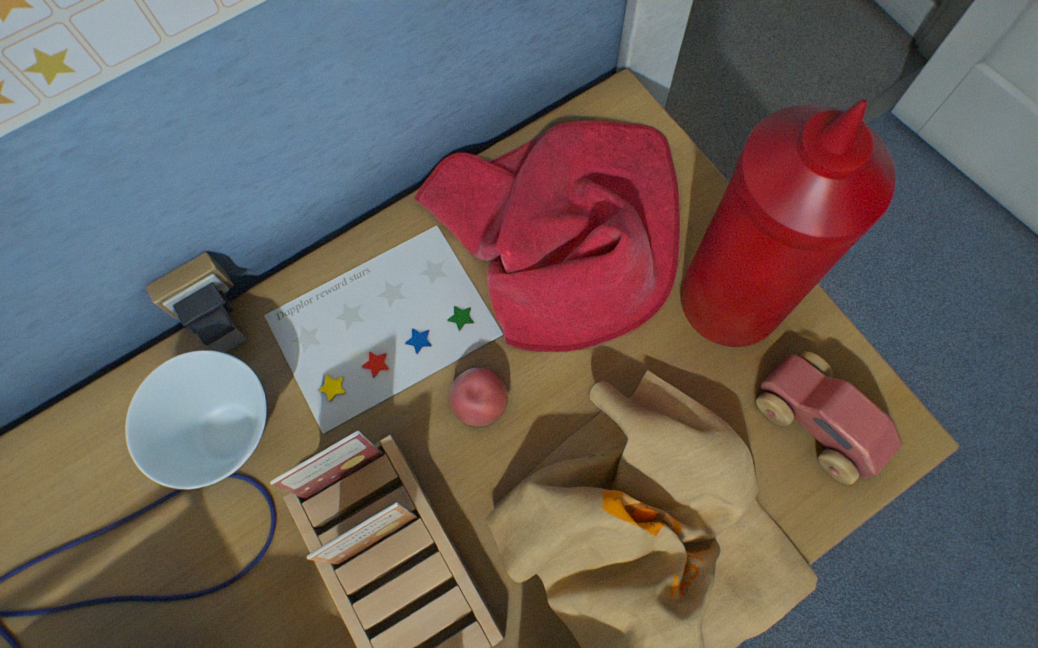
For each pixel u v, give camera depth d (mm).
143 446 470
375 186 581
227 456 513
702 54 1570
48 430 529
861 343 542
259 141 464
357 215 600
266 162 484
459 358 541
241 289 588
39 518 509
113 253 469
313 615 487
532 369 539
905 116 1484
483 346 545
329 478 476
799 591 480
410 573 466
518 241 517
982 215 1439
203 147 441
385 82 488
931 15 1508
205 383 502
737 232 411
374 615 458
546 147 567
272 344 548
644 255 521
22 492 515
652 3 568
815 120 359
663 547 452
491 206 575
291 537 503
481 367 540
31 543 504
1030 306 1377
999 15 1200
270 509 506
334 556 444
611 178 583
